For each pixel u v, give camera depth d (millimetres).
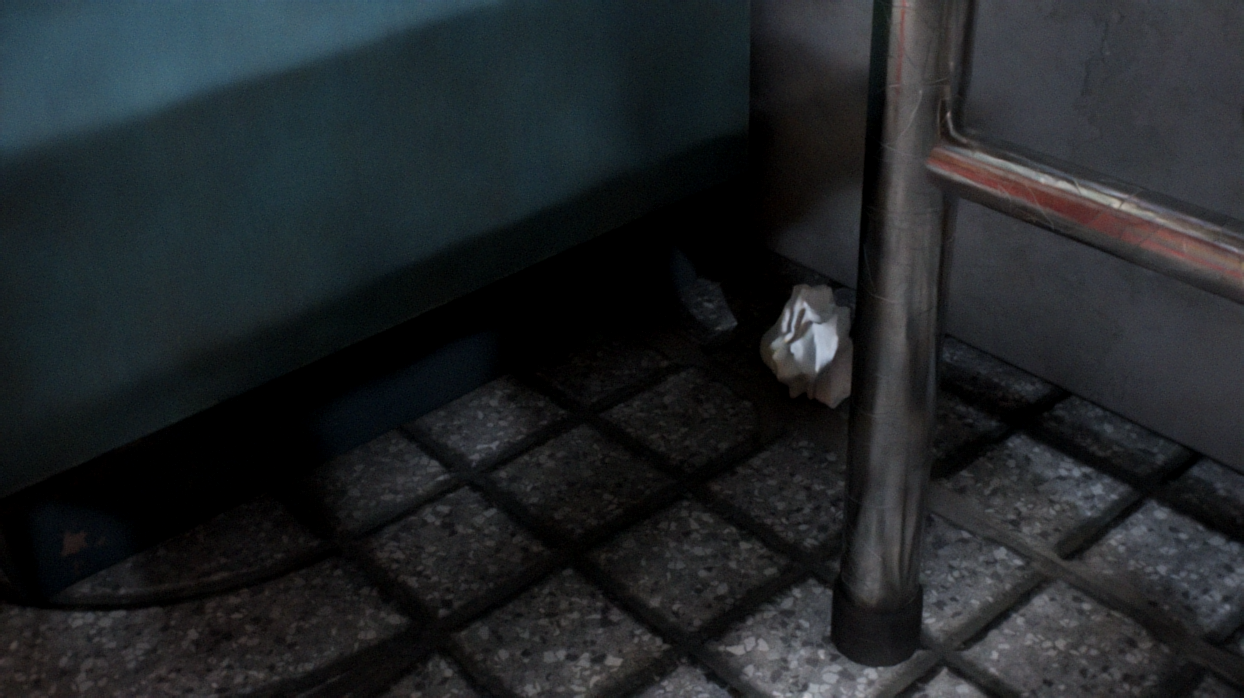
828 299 655
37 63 455
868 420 449
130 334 516
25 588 543
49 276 487
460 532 576
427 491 599
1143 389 607
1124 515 568
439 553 565
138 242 504
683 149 675
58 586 552
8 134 458
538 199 625
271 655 520
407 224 582
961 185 388
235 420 577
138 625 536
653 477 602
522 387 664
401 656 517
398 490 601
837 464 604
